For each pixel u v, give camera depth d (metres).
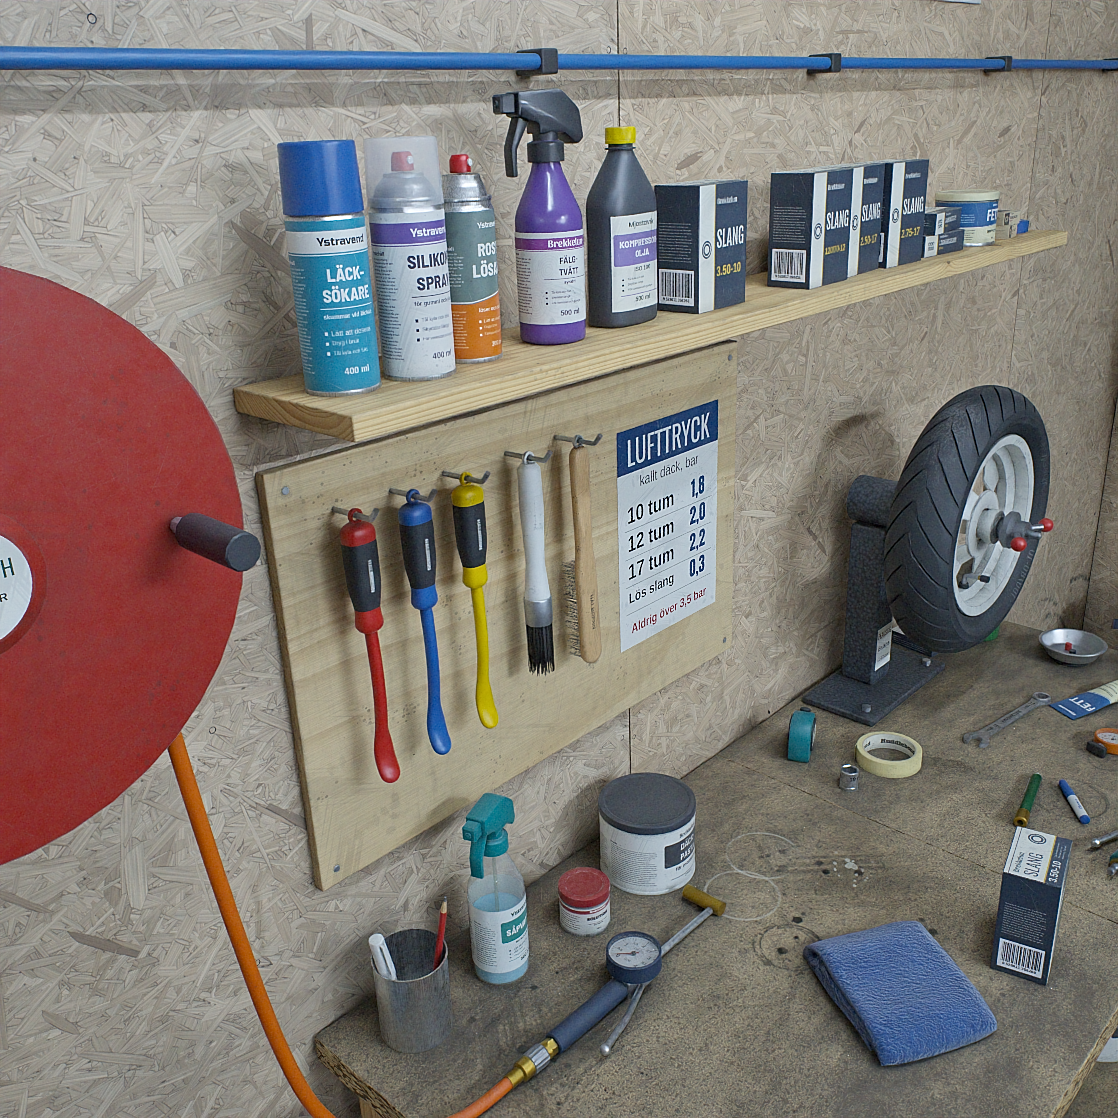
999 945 1.249
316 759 1.111
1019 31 1.914
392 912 1.267
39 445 0.673
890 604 1.621
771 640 1.766
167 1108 1.094
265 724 1.075
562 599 1.336
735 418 1.519
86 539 0.708
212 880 0.855
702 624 1.577
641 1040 1.189
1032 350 2.289
